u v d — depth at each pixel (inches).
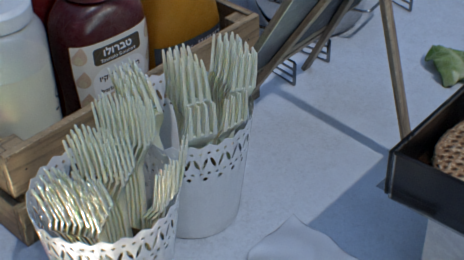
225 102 23.92
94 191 21.08
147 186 26.96
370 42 38.22
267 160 31.47
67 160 24.99
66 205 20.90
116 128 24.68
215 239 28.12
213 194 26.64
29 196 23.52
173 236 24.04
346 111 33.91
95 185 21.16
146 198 26.08
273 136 32.66
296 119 33.54
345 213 29.03
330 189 30.06
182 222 27.46
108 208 21.68
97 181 20.86
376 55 37.31
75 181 22.95
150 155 25.39
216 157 25.40
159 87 28.36
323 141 32.34
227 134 25.55
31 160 26.35
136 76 25.78
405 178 23.31
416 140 24.18
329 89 35.21
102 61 28.50
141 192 24.88
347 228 28.42
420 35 38.63
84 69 28.33
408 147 23.91
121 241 21.82
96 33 27.78
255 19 32.25
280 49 29.77
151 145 24.98
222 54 26.26
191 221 27.38
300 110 34.03
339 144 32.17
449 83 34.97
